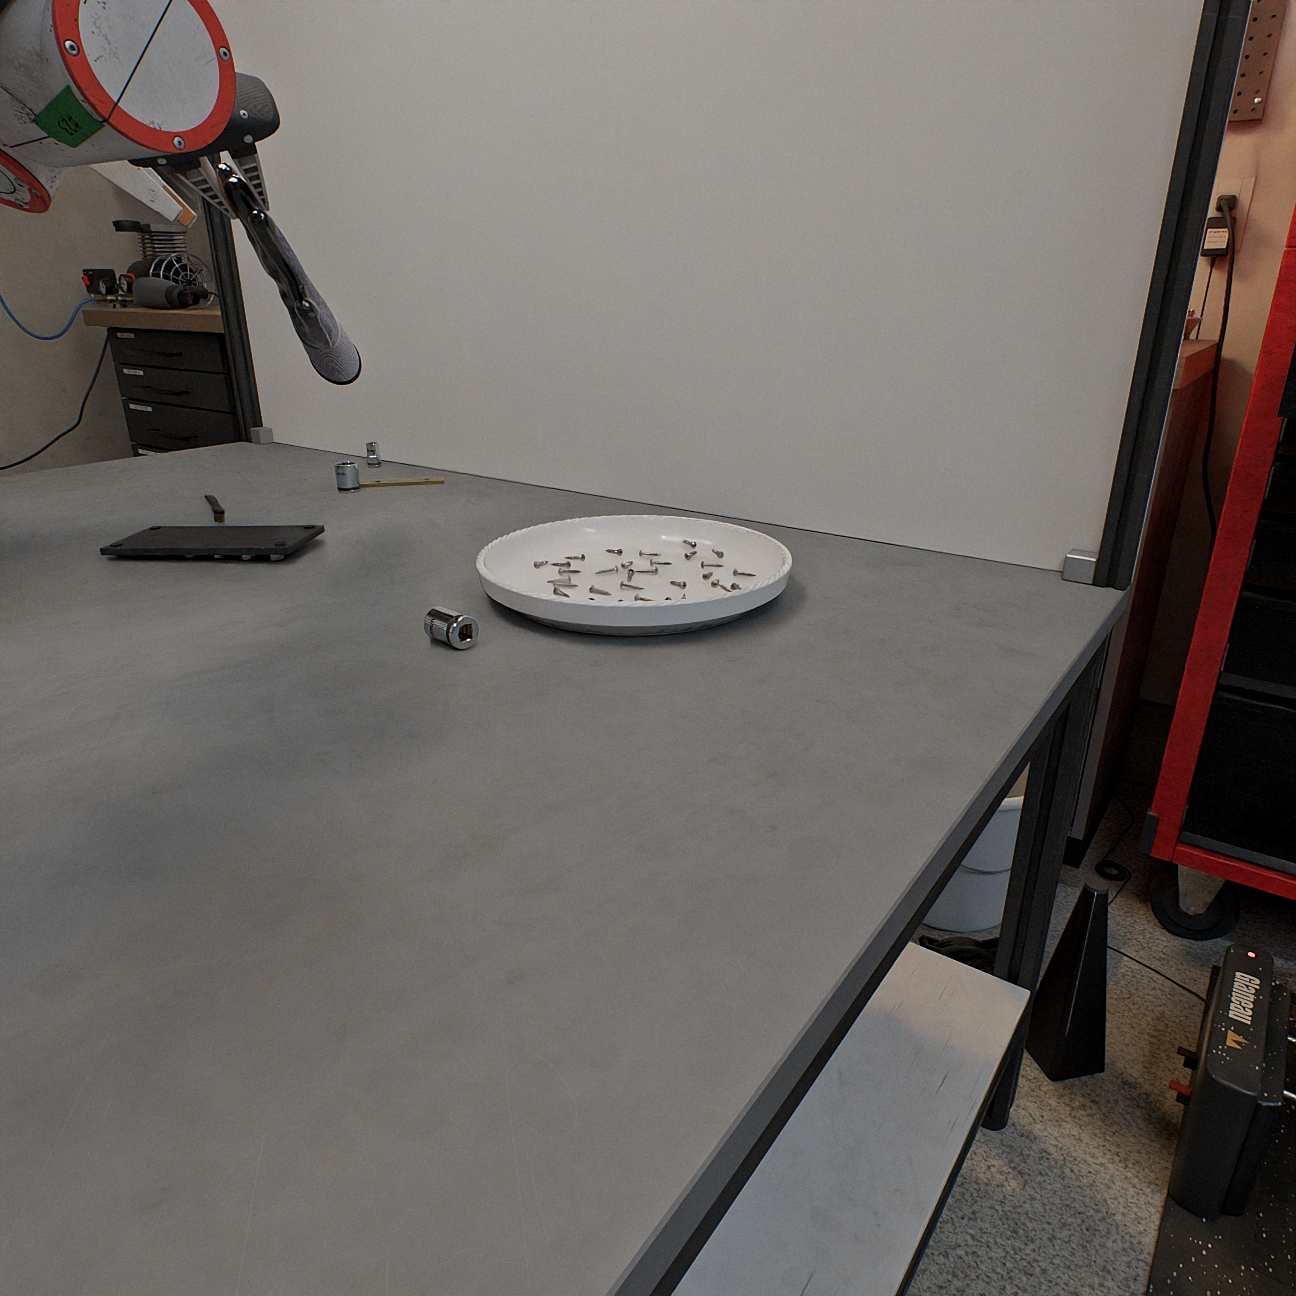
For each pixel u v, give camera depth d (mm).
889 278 950
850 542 1046
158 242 2923
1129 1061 1245
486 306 1285
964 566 958
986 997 1037
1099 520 903
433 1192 300
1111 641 1451
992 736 600
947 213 898
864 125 919
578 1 1060
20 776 551
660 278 1109
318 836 492
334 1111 329
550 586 869
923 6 856
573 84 1097
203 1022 368
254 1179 304
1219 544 1227
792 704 645
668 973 395
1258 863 1333
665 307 1117
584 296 1182
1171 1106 1177
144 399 2593
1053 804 963
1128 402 831
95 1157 312
